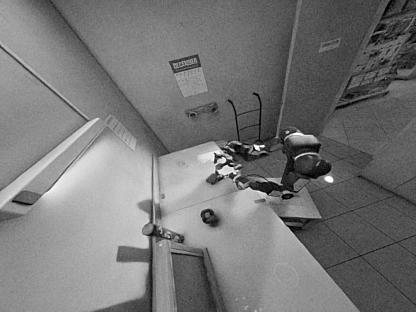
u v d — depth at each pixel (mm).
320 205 1426
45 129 430
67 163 388
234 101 1797
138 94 1445
